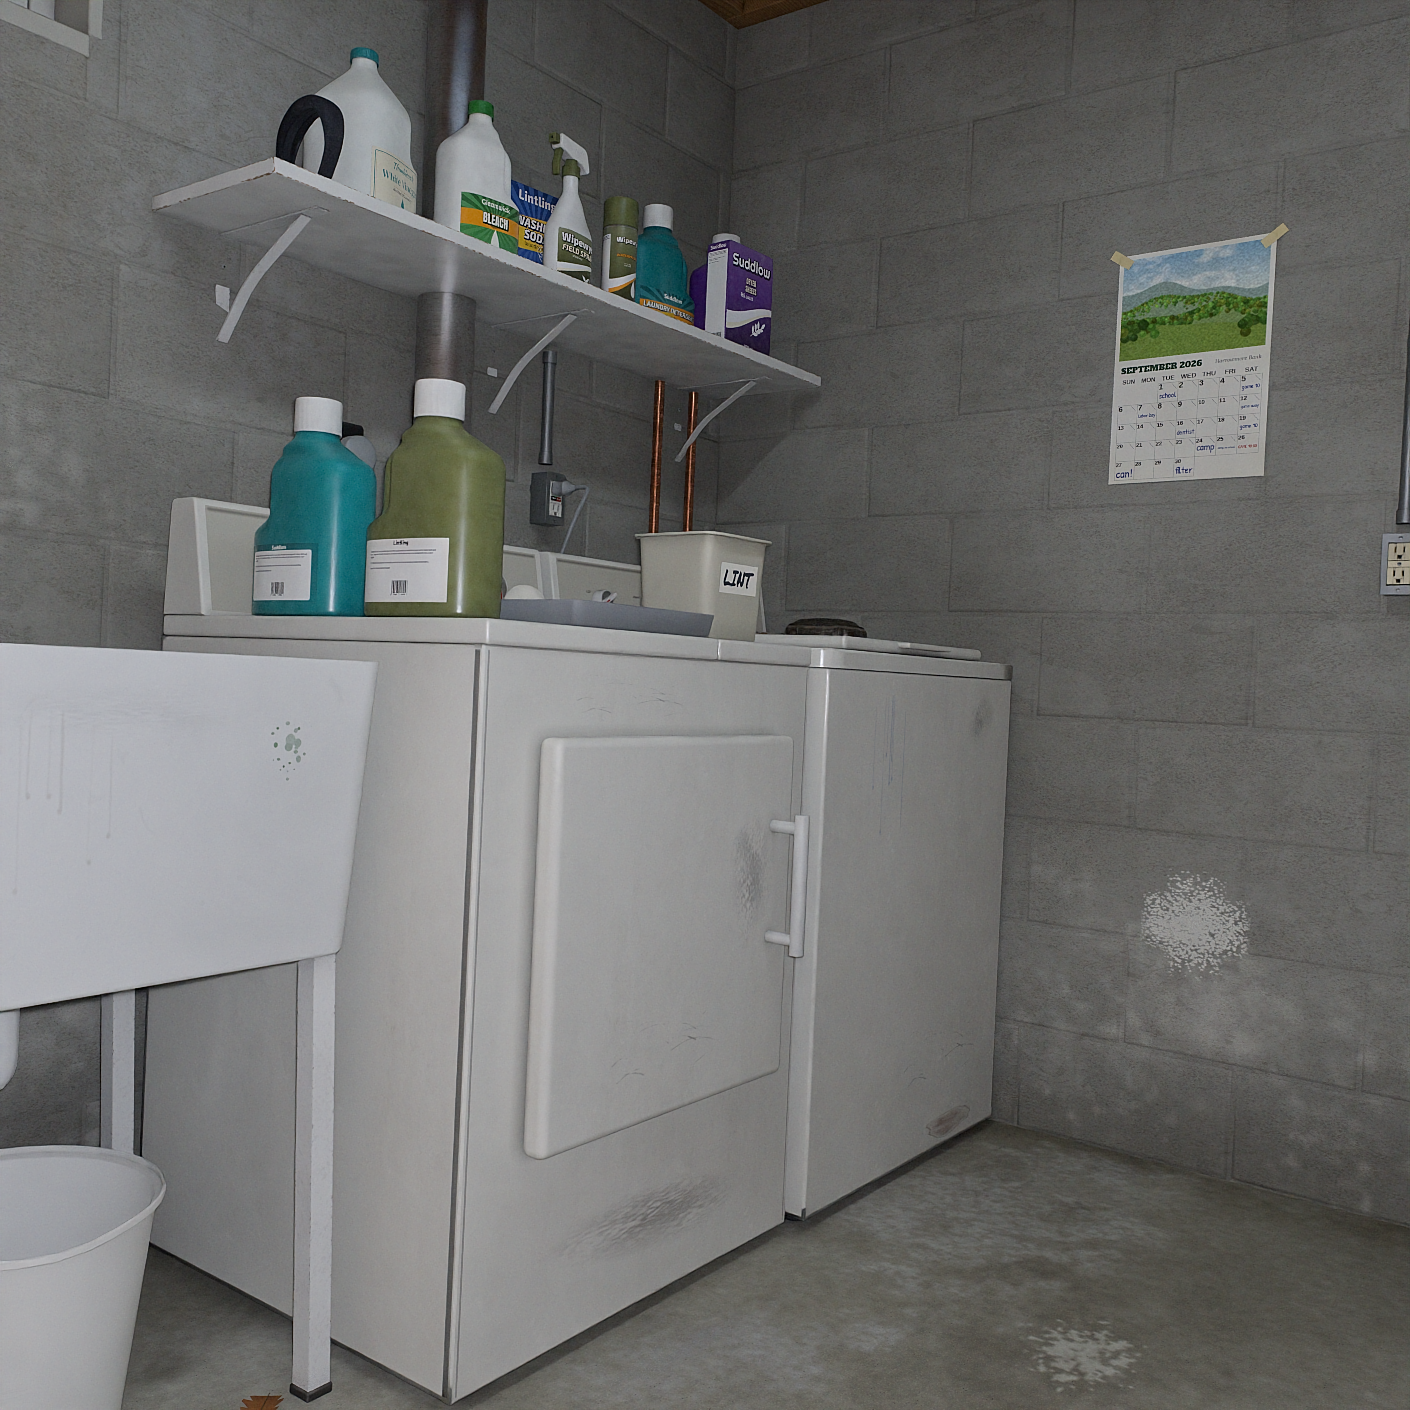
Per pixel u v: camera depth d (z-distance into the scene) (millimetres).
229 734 1376
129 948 1313
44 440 1837
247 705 1390
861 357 2855
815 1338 1733
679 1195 1830
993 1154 2454
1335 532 2284
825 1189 2107
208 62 2009
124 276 1918
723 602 1970
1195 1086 2411
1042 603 2598
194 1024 1820
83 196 1866
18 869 1218
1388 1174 2222
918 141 2780
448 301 2287
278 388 2130
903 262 2796
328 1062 1534
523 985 1565
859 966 2163
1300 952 2307
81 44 1855
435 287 2261
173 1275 1833
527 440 2581
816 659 2060
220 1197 1776
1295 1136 2308
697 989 1775
